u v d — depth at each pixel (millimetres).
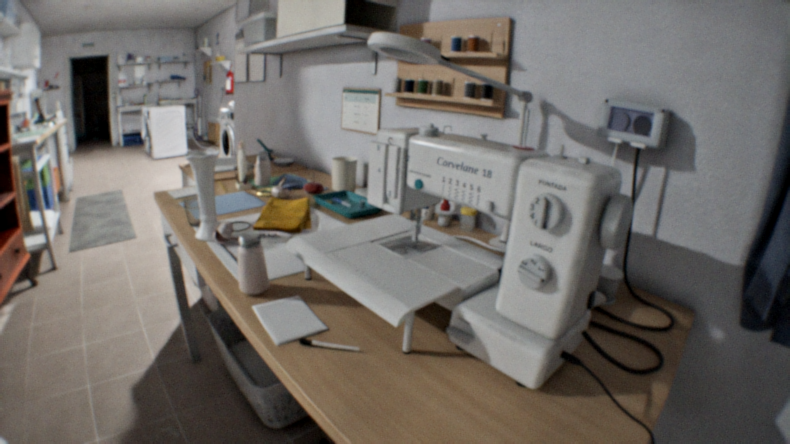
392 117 1241
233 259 779
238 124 2307
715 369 612
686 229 645
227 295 645
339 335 567
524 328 476
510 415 422
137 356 1425
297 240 686
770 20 410
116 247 2430
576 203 386
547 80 821
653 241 704
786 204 396
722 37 504
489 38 895
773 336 450
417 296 522
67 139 6266
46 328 1443
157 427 1097
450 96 1030
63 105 5995
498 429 401
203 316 1789
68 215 2965
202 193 834
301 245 668
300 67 1620
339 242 686
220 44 6287
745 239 548
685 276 657
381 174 630
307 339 537
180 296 1347
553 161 428
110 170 4800
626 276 712
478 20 905
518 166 451
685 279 658
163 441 1046
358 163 1424
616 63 689
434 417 420
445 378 487
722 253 590
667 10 573
